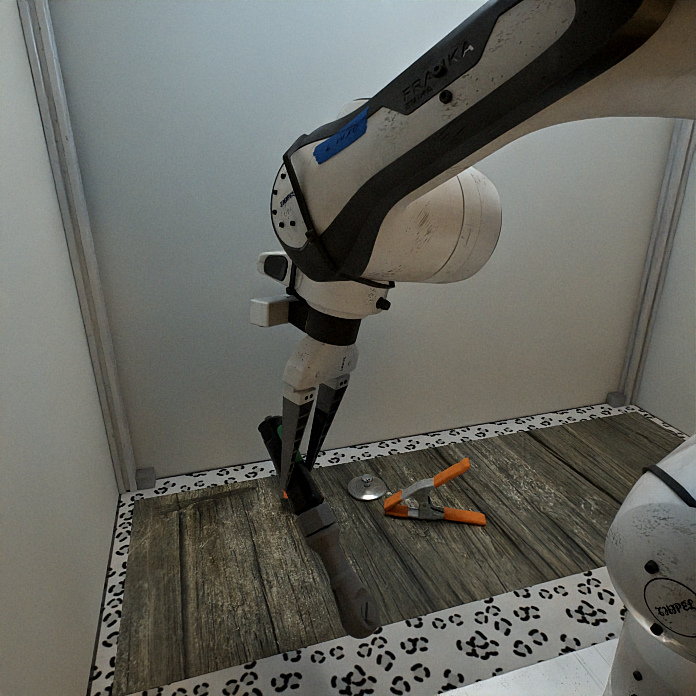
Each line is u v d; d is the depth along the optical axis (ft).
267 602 2.261
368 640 2.089
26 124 1.994
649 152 3.266
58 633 1.670
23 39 2.095
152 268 2.662
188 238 2.659
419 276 1.262
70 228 2.401
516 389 3.654
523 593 2.300
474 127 0.826
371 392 3.315
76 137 2.363
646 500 0.936
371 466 3.197
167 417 2.978
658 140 3.253
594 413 3.802
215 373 2.966
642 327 3.657
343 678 1.942
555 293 3.451
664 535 0.875
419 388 3.412
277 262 1.646
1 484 1.367
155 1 2.266
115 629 2.142
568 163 3.130
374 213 0.994
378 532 2.660
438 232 1.161
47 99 2.215
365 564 2.460
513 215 3.150
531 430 3.582
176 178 2.543
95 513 2.353
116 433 2.845
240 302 2.858
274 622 2.167
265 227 2.751
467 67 0.820
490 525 2.704
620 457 3.273
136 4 2.250
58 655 1.646
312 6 2.444
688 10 0.674
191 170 2.549
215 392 3.008
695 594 0.828
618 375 3.891
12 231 1.689
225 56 2.416
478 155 0.880
